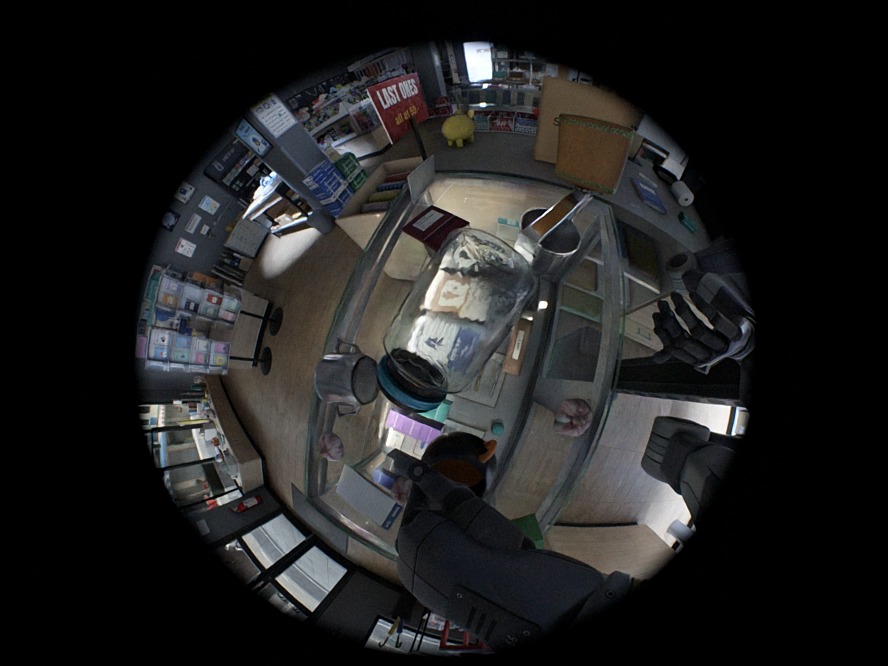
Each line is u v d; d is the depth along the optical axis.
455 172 0.342
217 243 1.612
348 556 1.076
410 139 1.911
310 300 1.584
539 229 0.159
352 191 1.379
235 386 1.957
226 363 1.061
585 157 0.097
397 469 0.109
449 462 0.231
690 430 0.072
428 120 2.063
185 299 0.523
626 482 0.722
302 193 1.201
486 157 0.322
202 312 0.736
